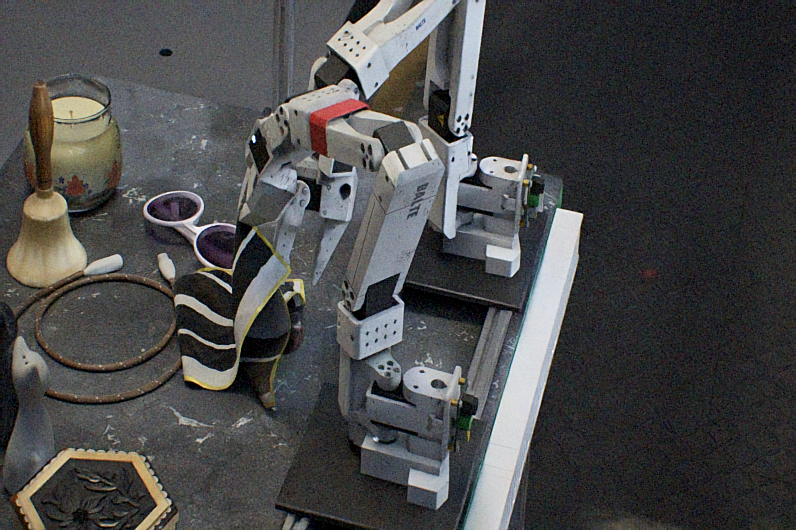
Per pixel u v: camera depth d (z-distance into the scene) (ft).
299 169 5.965
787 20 13.930
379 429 5.561
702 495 9.852
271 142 5.610
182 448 5.771
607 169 12.206
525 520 9.617
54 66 12.070
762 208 11.976
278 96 7.067
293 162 5.734
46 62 12.101
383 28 5.972
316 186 5.988
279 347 5.971
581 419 10.260
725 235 11.715
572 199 11.910
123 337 6.168
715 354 10.782
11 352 6.071
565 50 13.365
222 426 5.862
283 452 5.788
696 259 11.495
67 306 6.274
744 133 12.661
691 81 13.147
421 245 6.505
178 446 5.777
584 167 12.206
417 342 6.251
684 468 10.007
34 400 5.453
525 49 13.337
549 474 9.898
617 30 13.640
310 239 6.662
